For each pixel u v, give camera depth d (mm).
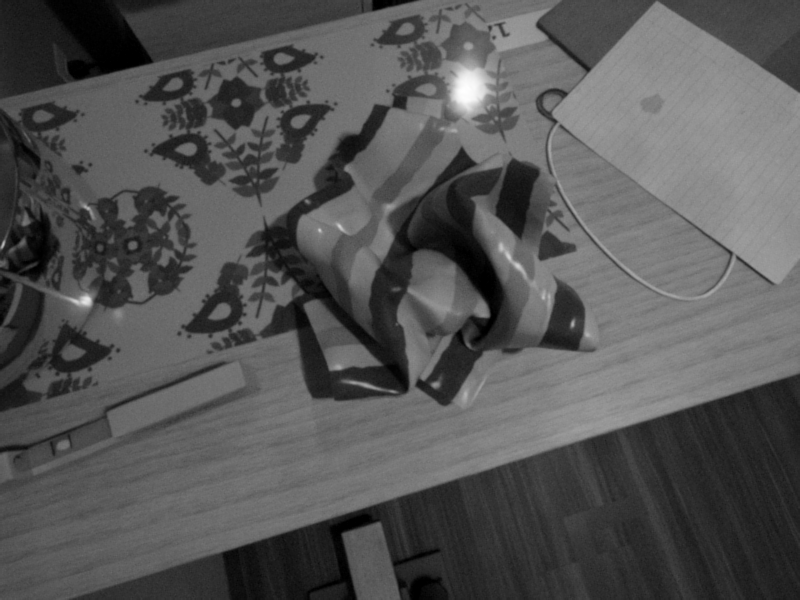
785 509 1183
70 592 315
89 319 358
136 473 333
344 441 338
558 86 409
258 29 920
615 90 403
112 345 353
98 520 325
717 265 370
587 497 1189
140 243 373
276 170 388
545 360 352
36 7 923
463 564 1153
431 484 331
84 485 331
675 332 357
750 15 419
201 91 406
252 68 411
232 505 328
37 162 300
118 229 375
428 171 367
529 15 426
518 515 1179
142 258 370
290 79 409
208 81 408
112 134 396
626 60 410
